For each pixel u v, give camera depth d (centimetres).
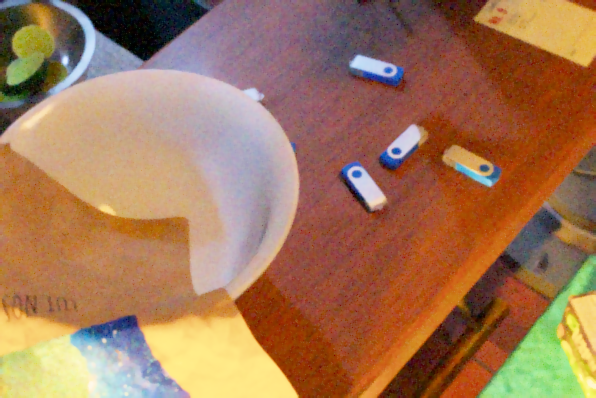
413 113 88.2
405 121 87.6
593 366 88.6
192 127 77.4
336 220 81.4
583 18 94.2
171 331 62.0
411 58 92.4
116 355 62.1
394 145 84.6
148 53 187.5
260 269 64.3
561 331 95.4
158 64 93.8
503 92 89.1
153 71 76.2
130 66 101.6
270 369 67.3
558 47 92.0
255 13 97.5
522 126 86.5
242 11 97.7
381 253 79.1
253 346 63.9
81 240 74.3
